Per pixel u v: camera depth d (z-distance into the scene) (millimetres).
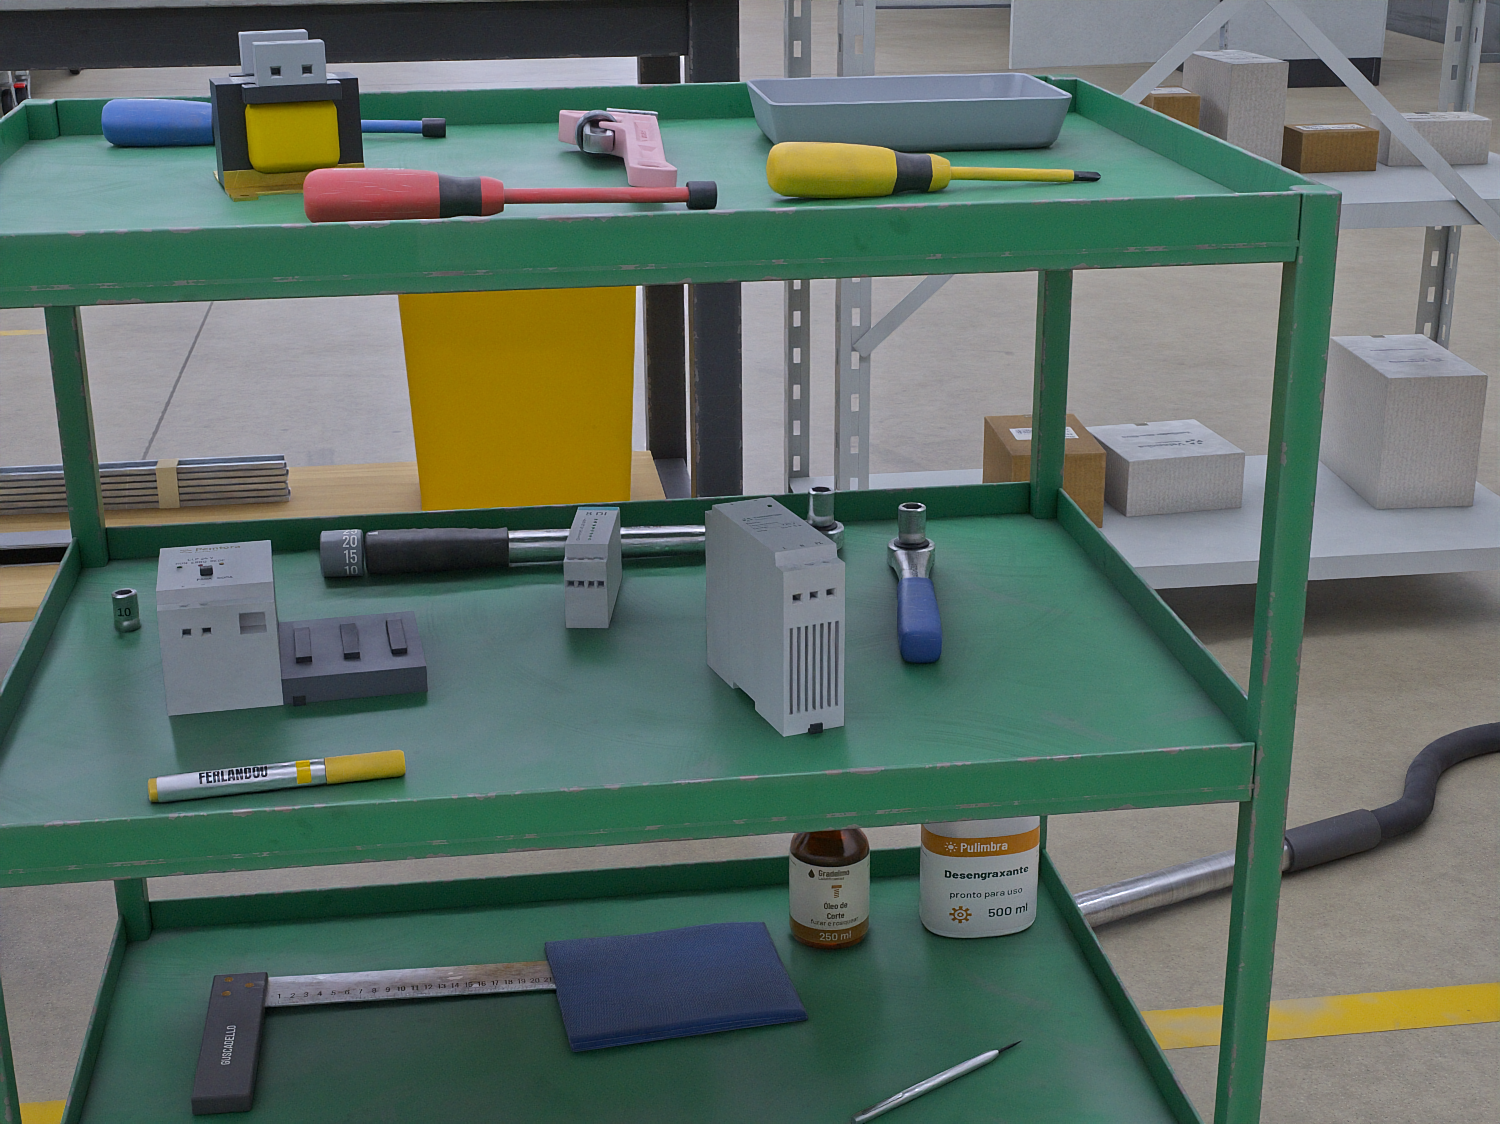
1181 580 2569
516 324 2328
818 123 1363
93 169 1346
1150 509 2731
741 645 1327
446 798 1153
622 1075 1499
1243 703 1276
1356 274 4640
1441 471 2740
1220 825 2177
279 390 3795
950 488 1662
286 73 1236
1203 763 1209
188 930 1694
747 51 8711
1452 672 2550
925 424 3563
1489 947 1945
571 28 2054
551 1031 1553
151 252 1033
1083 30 7292
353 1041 1542
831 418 3601
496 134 1473
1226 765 1212
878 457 3389
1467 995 1867
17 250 1024
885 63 8296
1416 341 2867
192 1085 1491
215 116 1265
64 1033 1826
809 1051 1526
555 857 2122
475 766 1246
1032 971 1627
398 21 2030
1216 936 1967
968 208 1081
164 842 1139
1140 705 1323
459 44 2045
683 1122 1445
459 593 1516
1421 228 5119
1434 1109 1707
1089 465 2658
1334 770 2298
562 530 1564
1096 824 2181
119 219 1186
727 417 2198
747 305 4399
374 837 1154
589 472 2406
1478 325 4193
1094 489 2670
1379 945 1950
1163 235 1100
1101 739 1276
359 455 3418
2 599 2255
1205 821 2186
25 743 1281
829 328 4205
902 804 1192
